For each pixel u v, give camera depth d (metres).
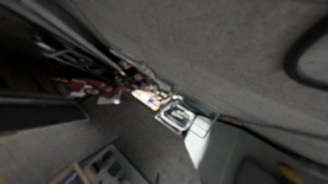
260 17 0.124
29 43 2.389
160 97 1.154
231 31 0.160
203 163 0.614
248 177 0.416
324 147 0.312
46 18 0.533
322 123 0.225
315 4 0.093
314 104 0.192
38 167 1.330
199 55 0.263
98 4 0.337
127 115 1.790
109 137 1.564
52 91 1.778
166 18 0.215
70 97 1.896
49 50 1.228
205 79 0.372
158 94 1.158
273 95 0.236
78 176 0.741
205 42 0.212
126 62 1.088
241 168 0.456
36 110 1.216
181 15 0.187
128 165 1.155
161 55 0.410
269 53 0.156
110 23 0.420
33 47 2.487
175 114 1.145
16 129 0.887
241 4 0.124
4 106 1.027
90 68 1.995
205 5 0.148
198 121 1.264
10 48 2.231
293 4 0.101
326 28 0.089
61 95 1.833
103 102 1.285
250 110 0.385
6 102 1.080
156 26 0.260
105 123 1.698
